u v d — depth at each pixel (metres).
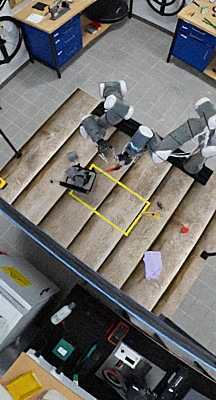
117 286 1.824
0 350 1.526
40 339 1.723
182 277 1.840
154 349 1.704
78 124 2.207
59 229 1.944
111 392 1.614
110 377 1.522
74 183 1.935
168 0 3.199
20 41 2.975
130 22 3.838
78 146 2.145
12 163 2.102
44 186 2.043
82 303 1.801
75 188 1.785
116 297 0.932
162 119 3.270
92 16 3.489
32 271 2.408
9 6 2.562
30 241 2.817
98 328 1.750
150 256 1.874
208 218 1.968
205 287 2.671
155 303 1.788
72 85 3.430
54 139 2.165
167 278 1.839
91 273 0.957
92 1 2.773
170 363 1.673
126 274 1.849
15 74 3.476
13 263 2.152
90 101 2.278
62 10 2.684
